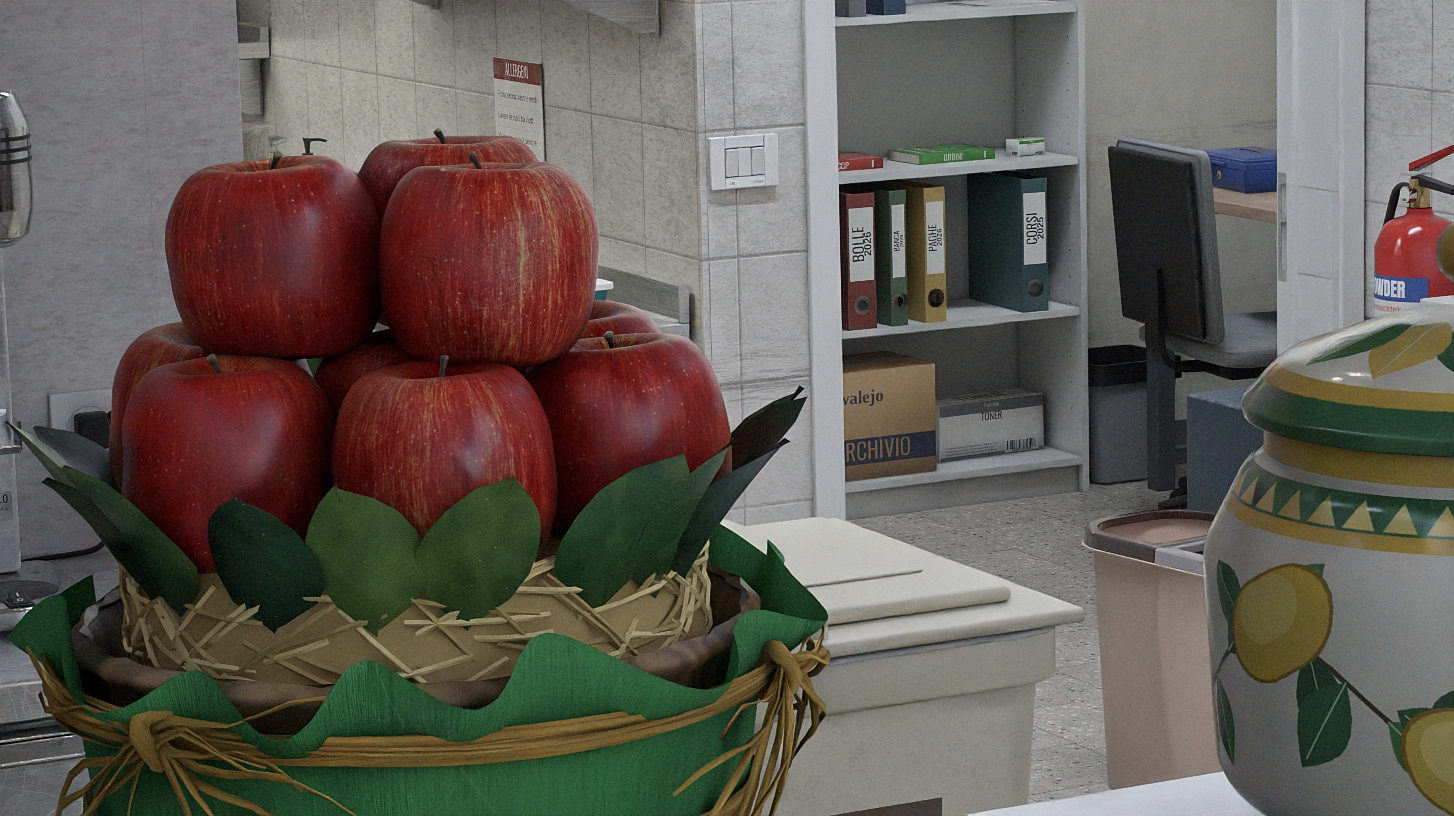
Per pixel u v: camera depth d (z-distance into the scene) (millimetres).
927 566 3874
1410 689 1499
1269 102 9476
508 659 1234
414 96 6870
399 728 1205
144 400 1244
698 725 1262
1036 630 3748
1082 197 8883
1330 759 1526
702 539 1282
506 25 6438
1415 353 1534
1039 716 6938
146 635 1276
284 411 1237
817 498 5954
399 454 1208
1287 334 6456
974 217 9063
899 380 8777
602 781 1239
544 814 1231
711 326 5841
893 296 8705
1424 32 6148
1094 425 9056
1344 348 1562
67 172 3969
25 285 3967
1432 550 1494
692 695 1228
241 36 7657
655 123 5923
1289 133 6389
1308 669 1525
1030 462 8936
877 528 8658
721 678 1281
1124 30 9257
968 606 3768
